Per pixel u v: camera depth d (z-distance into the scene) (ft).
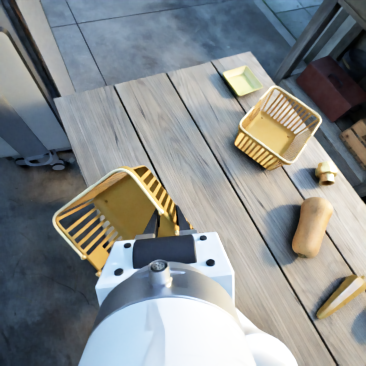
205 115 1.827
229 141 1.769
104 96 1.743
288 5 7.550
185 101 1.848
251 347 1.052
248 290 1.382
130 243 0.568
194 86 1.923
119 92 1.779
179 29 6.267
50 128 3.022
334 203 1.708
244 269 1.425
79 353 3.321
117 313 0.300
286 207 1.633
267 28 6.903
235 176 1.662
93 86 5.113
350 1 3.523
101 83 5.178
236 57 2.138
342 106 4.569
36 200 4.017
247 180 1.665
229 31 6.570
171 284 0.335
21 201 3.972
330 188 1.753
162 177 1.569
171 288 0.319
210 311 0.298
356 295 1.387
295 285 1.437
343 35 5.478
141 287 0.334
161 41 5.983
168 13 6.444
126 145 1.617
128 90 1.799
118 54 5.582
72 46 5.448
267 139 1.821
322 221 1.446
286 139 1.852
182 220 0.752
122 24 5.991
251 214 1.570
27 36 2.184
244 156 1.739
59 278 3.631
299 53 4.566
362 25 3.501
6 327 3.301
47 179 4.183
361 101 4.517
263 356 0.987
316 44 6.113
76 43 5.502
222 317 0.301
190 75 1.962
